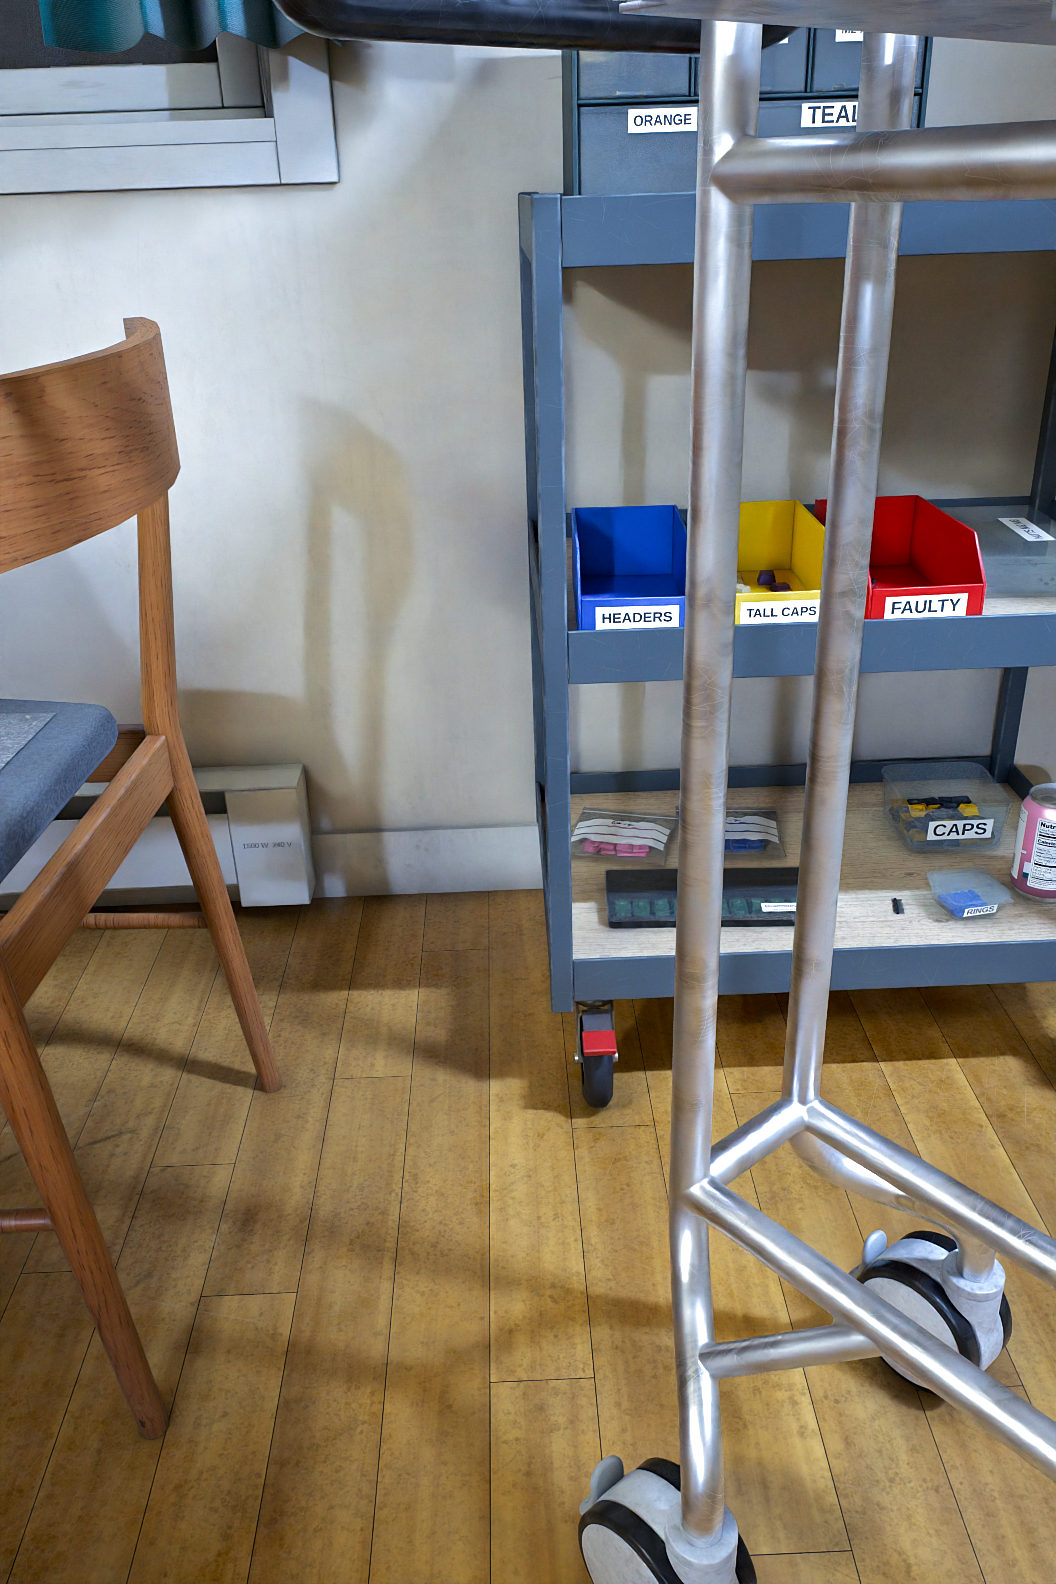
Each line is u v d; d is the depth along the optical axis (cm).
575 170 108.9
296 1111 127.3
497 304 134.6
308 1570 84.8
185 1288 107.1
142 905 165.3
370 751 157.5
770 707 156.3
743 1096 127.2
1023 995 141.3
